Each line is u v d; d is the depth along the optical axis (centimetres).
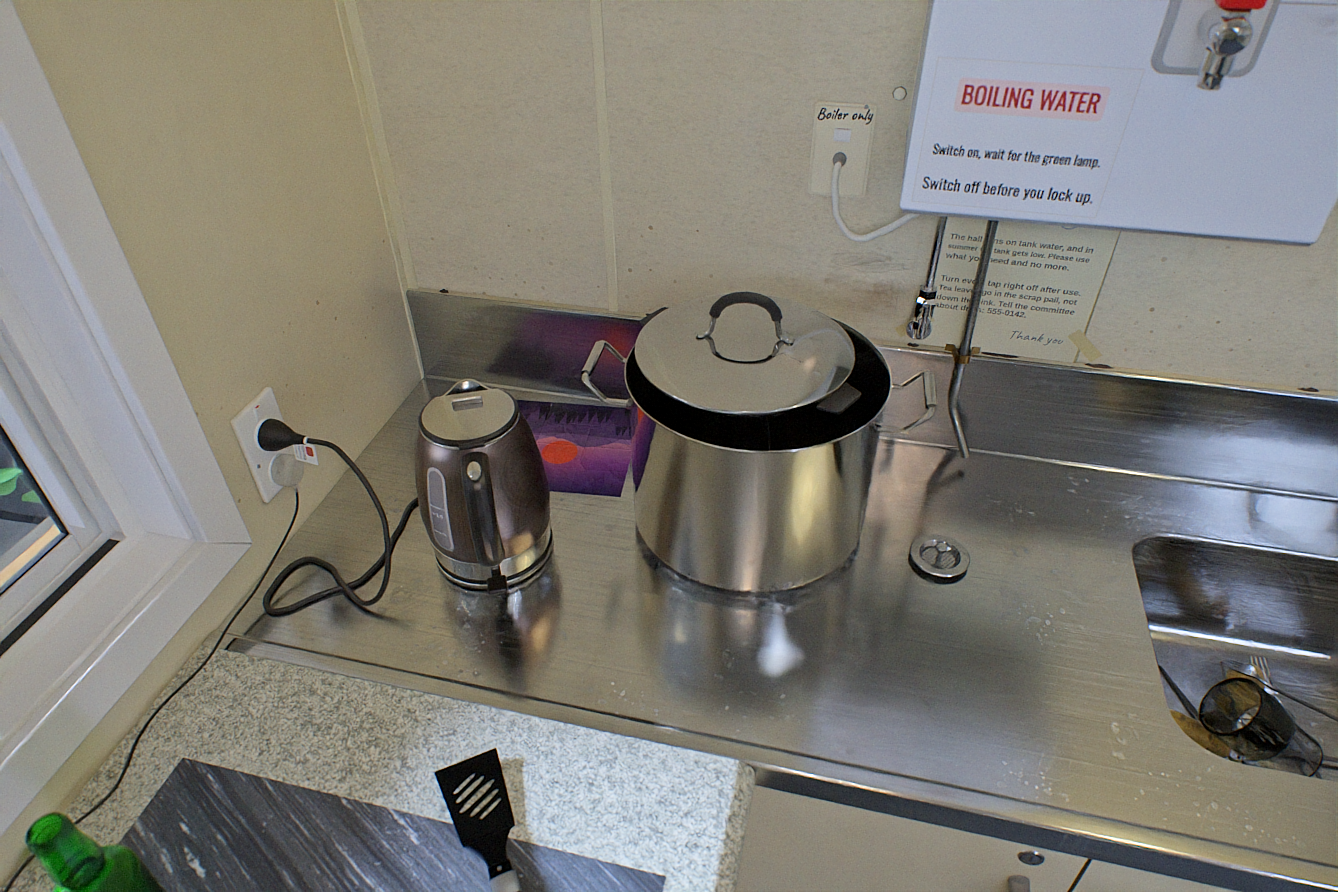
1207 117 77.2
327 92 109.9
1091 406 118.7
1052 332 114.2
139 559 94.8
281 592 108.0
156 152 85.3
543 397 139.9
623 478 123.9
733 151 110.0
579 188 118.4
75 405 86.5
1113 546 112.0
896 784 86.2
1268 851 80.9
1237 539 112.6
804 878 104.5
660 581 108.5
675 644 100.8
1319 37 71.7
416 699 94.3
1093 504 118.2
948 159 84.8
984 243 106.7
